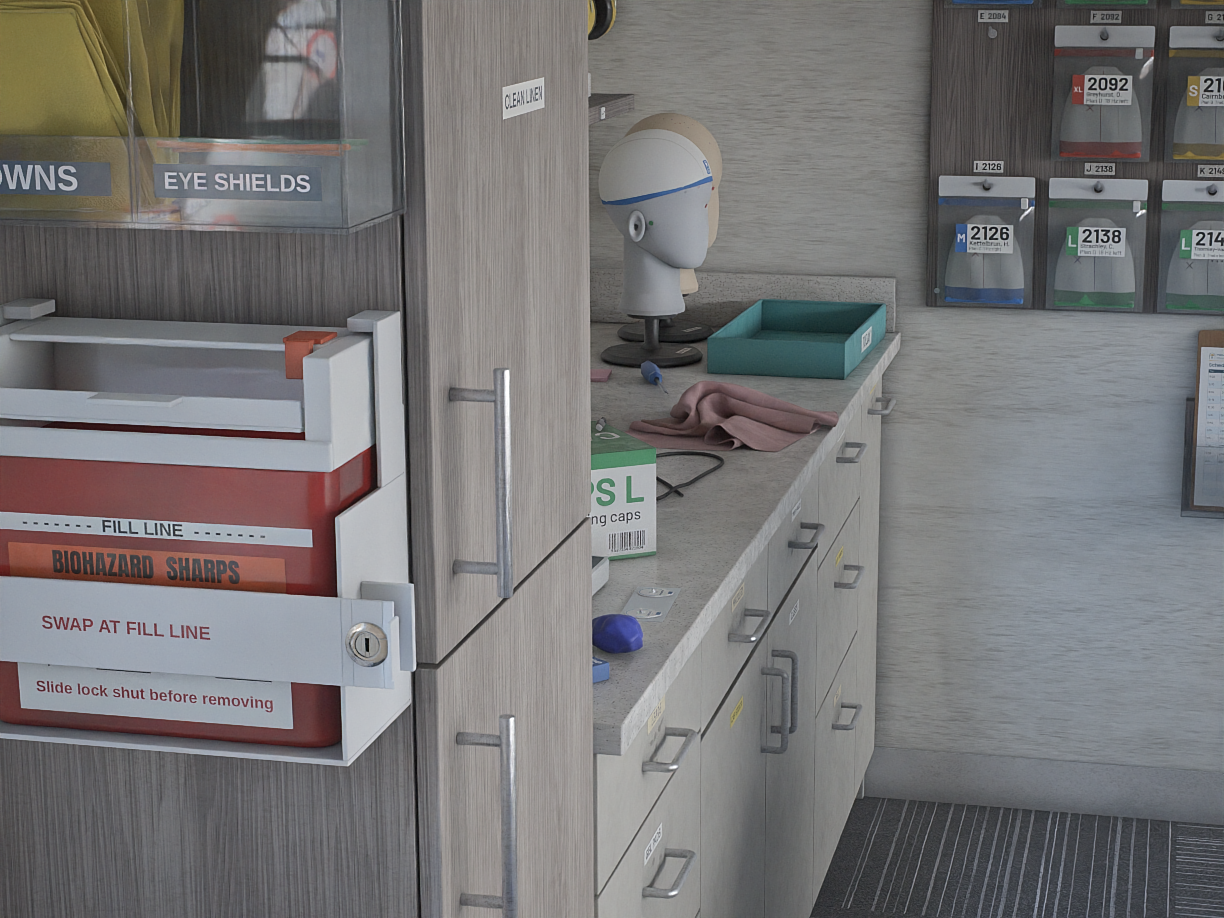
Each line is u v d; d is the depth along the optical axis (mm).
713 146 4120
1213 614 4269
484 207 1748
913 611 4399
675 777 2611
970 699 4411
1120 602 4304
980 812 4413
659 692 2359
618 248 4379
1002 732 4410
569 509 2041
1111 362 4213
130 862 1782
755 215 4305
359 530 1568
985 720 4413
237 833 1755
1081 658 4344
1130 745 4359
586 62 2024
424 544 1671
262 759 1736
